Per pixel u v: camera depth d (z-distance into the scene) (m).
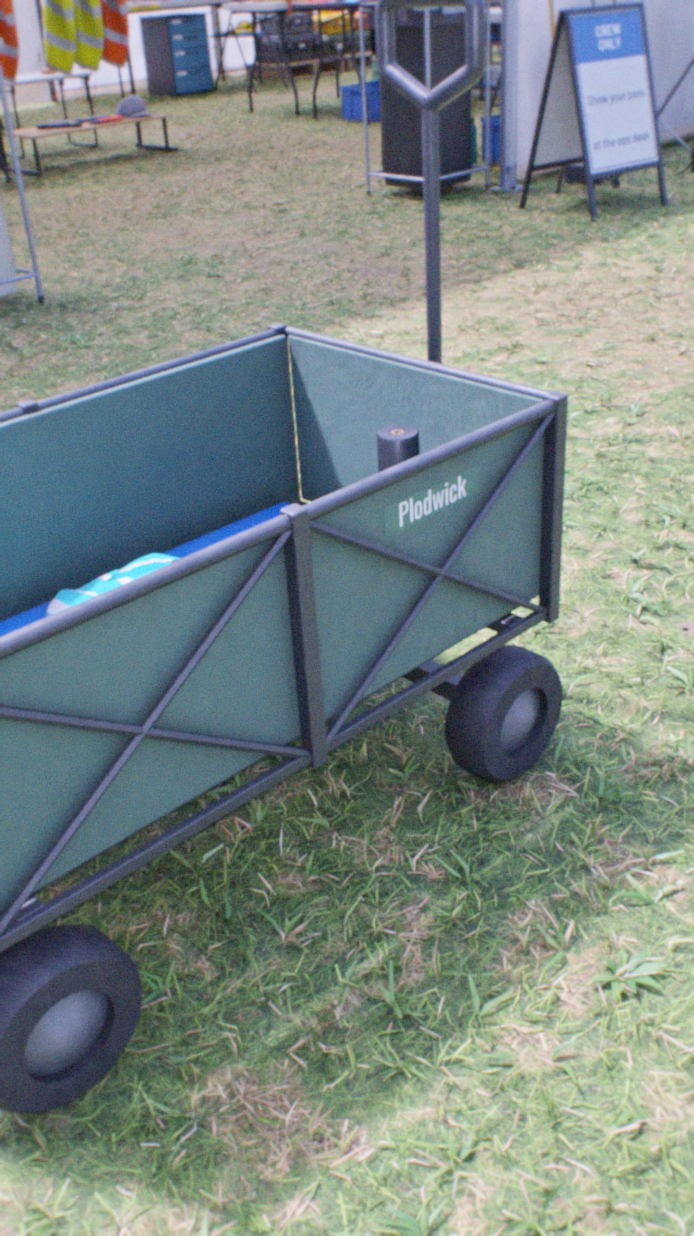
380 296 3.968
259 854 1.538
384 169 5.491
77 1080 1.202
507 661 1.563
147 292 4.194
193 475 1.714
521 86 5.393
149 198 5.865
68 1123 1.196
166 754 1.175
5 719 1.024
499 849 1.521
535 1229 1.071
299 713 1.296
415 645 1.406
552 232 4.624
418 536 1.341
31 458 1.516
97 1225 1.098
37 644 1.021
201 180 6.254
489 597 1.482
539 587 1.555
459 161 5.410
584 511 2.398
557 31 4.627
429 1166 1.132
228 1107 1.202
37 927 1.111
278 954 1.383
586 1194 1.098
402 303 3.874
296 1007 1.312
